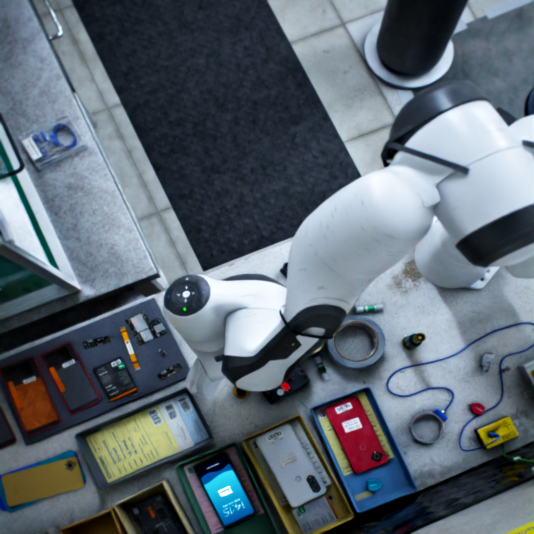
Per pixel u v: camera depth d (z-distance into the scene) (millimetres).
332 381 1252
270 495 1185
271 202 2185
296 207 2186
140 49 2263
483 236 627
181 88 2243
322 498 1208
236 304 890
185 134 2216
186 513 1203
